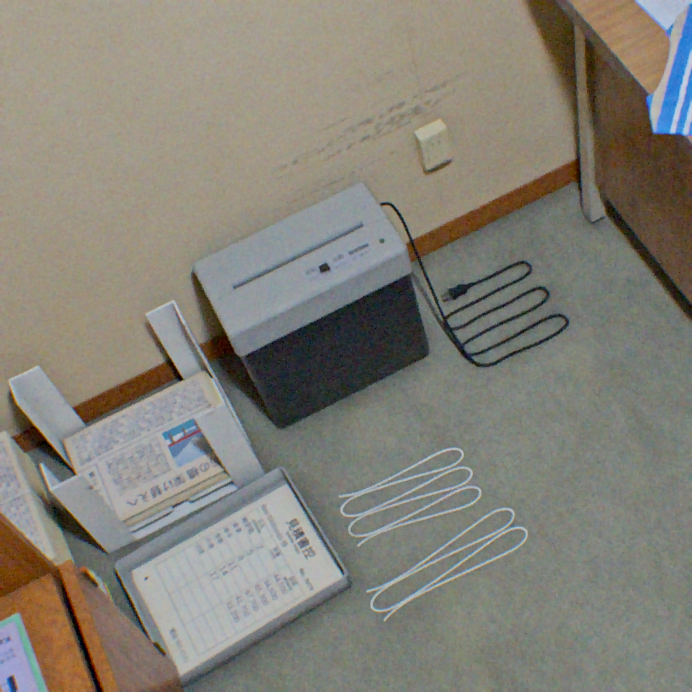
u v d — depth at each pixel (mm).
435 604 2142
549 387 2314
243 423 2385
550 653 2067
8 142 1858
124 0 1758
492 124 2302
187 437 2317
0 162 1879
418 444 2300
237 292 2102
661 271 2400
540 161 2449
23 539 1618
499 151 2370
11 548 1612
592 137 2264
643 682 2019
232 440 2182
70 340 2249
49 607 1671
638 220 2254
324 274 2091
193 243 2195
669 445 2217
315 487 2292
